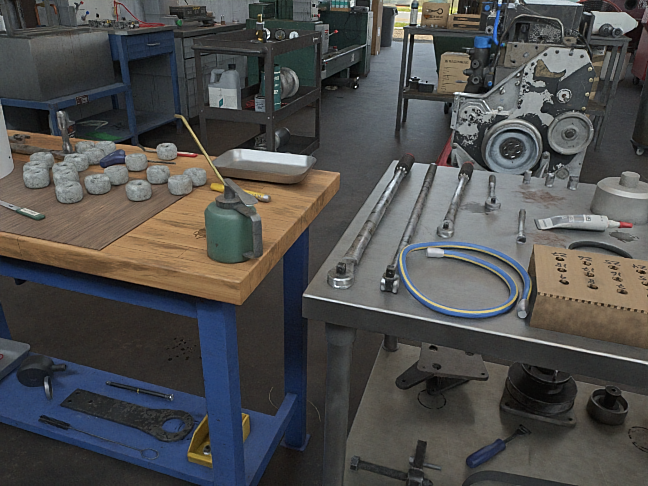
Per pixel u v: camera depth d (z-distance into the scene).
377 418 1.305
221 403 1.002
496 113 2.660
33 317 2.155
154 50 4.161
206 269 0.827
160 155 1.301
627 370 0.662
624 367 0.662
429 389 1.386
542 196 1.156
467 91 2.803
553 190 1.192
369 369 1.922
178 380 1.842
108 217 0.988
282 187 1.162
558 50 2.441
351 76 7.834
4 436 1.600
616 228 1.012
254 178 1.168
